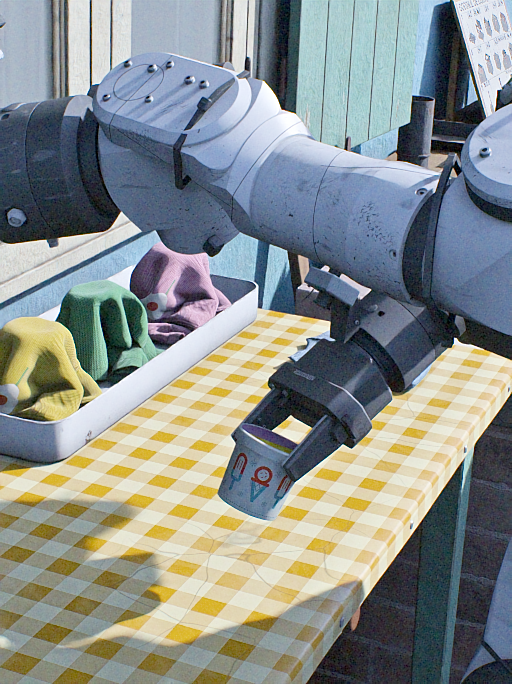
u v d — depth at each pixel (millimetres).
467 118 3453
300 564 1296
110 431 1559
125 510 1383
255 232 790
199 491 1429
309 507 1405
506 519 1956
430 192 712
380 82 2641
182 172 829
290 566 1292
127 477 1452
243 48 2230
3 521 1351
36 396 1552
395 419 1624
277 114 785
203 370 1744
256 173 771
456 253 689
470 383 1740
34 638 1161
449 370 1779
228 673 1125
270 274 2593
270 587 1255
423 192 713
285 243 776
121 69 829
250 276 2503
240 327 1871
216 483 1448
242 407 1639
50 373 1533
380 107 2667
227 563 1292
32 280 1746
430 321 1234
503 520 1958
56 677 1110
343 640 2134
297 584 1262
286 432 1577
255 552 1314
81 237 1851
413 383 1695
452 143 3123
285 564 1295
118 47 1851
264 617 1207
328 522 1377
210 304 1847
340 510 1402
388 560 1355
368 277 734
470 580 2010
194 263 1843
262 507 1204
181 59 816
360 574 1284
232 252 2407
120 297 1678
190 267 1841
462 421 1627
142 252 2087
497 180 660
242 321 1874
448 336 754
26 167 841
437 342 1243
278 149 775
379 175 730
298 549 1323
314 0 2309
